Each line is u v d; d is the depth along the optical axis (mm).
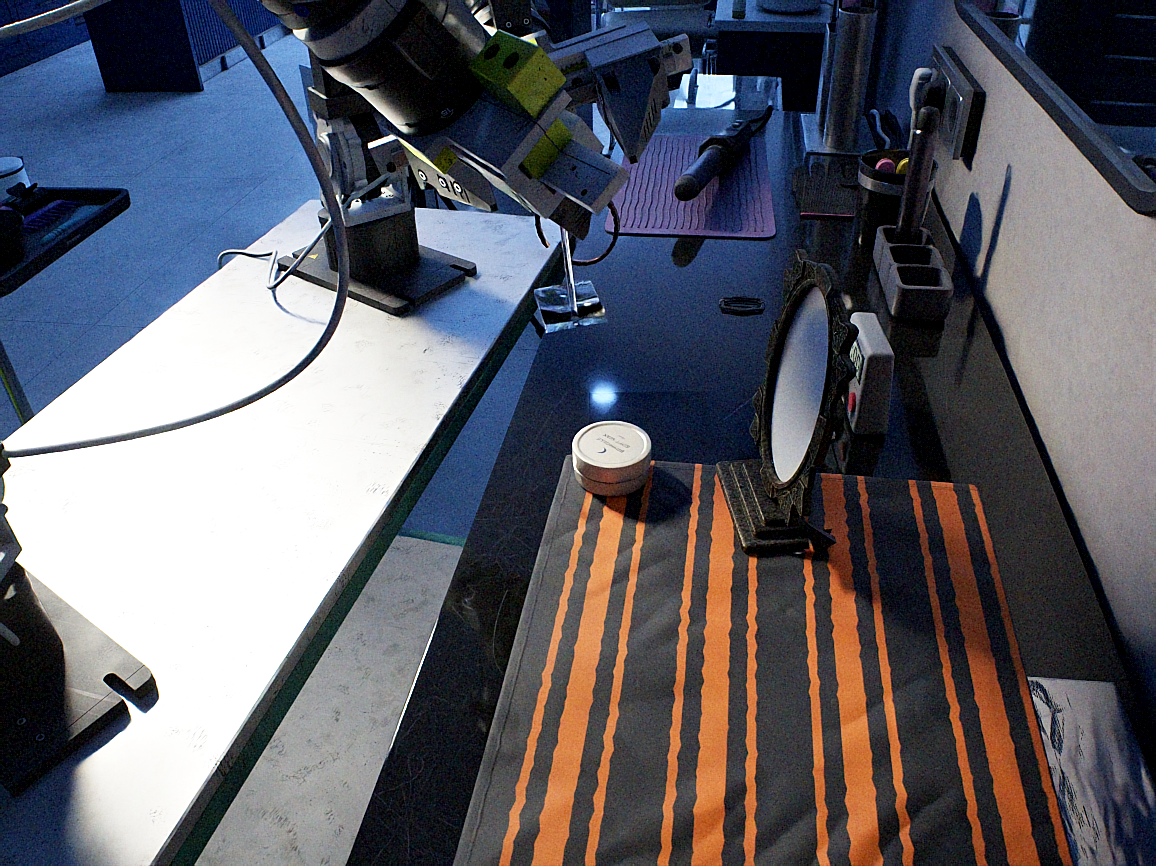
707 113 1488
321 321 943
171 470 744
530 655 576
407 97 361
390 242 985
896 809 481
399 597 1276
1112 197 652
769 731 524
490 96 369
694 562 639
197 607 617
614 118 506
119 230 3211
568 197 359
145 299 2757
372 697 1136
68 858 469
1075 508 683
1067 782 490
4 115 4535
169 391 842
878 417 741
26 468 751
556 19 3023
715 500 693
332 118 874
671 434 765
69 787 504
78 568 651
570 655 575
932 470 716
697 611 602
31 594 543
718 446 750
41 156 3949
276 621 606
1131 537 587
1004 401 792
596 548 654
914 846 463
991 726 521
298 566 648
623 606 607
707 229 1099
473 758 516
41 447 499
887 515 673
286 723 1106
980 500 684
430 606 1260
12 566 546
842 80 1269
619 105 508
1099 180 677
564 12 3005
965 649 568
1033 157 830
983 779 493
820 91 1383
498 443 2103
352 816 1003
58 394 2330
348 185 919
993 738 514
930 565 630
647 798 492
